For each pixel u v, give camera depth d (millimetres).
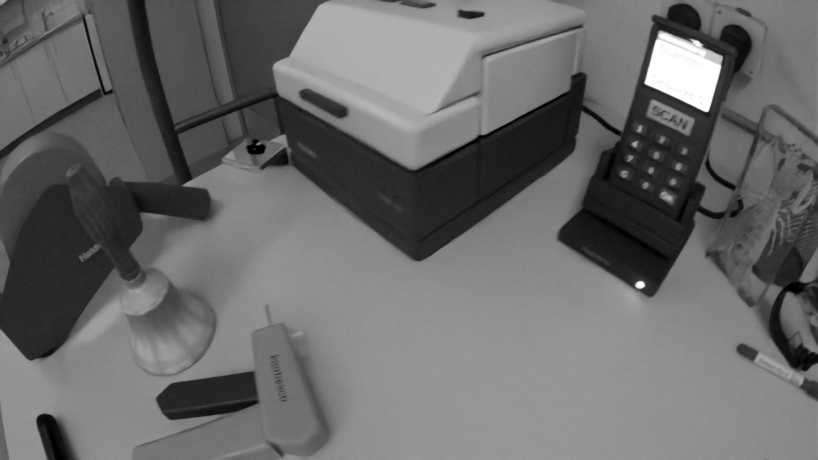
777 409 206
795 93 321
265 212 407
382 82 305
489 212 383
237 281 340
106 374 264
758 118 380
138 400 250
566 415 242
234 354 286
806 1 251
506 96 316
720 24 331
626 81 516
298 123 390
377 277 340
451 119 285
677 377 249
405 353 287
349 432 243
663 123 290
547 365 272
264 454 212
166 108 533
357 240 373
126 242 309
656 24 273
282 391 237
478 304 316
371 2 357
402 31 304
